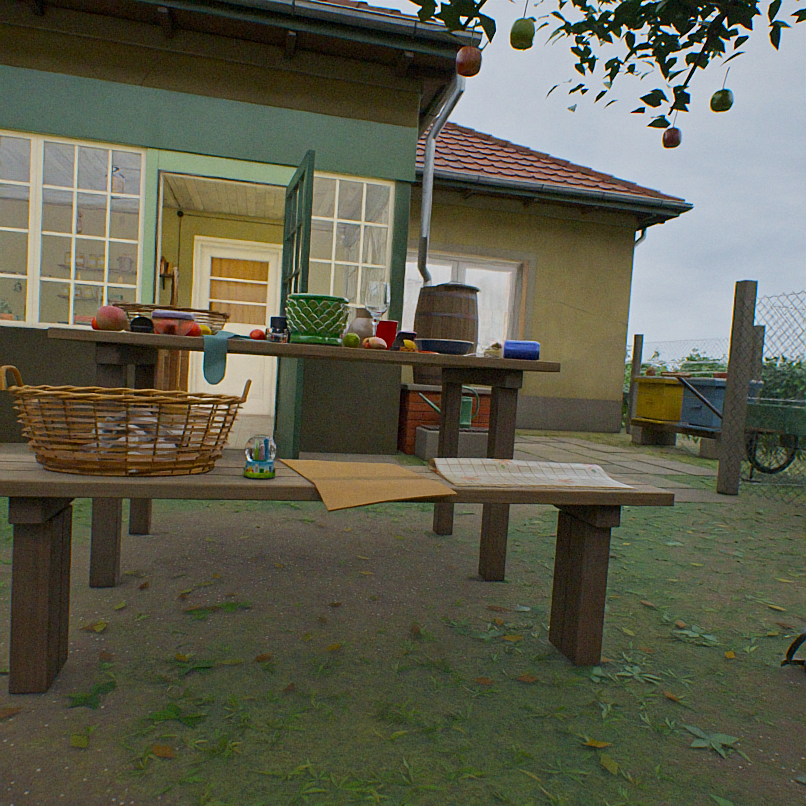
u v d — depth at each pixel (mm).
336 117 4795
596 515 1434
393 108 4882
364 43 4528
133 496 1166
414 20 4344
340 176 4882
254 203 6921
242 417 7601
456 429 2612
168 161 4573
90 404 4555
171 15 4318
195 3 4155
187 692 1267
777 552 2691
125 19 4397
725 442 4140
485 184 7737
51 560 1216
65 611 1328
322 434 4947
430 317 5212
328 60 4719
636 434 7417
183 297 7425
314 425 4928
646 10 2706
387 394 5041
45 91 4345
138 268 4603
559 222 8408
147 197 4558
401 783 1028
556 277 8454
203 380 7885
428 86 5143
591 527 1471
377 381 5016
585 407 8673
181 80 4530
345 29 4381
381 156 4891
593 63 3263
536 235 8348
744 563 2496
